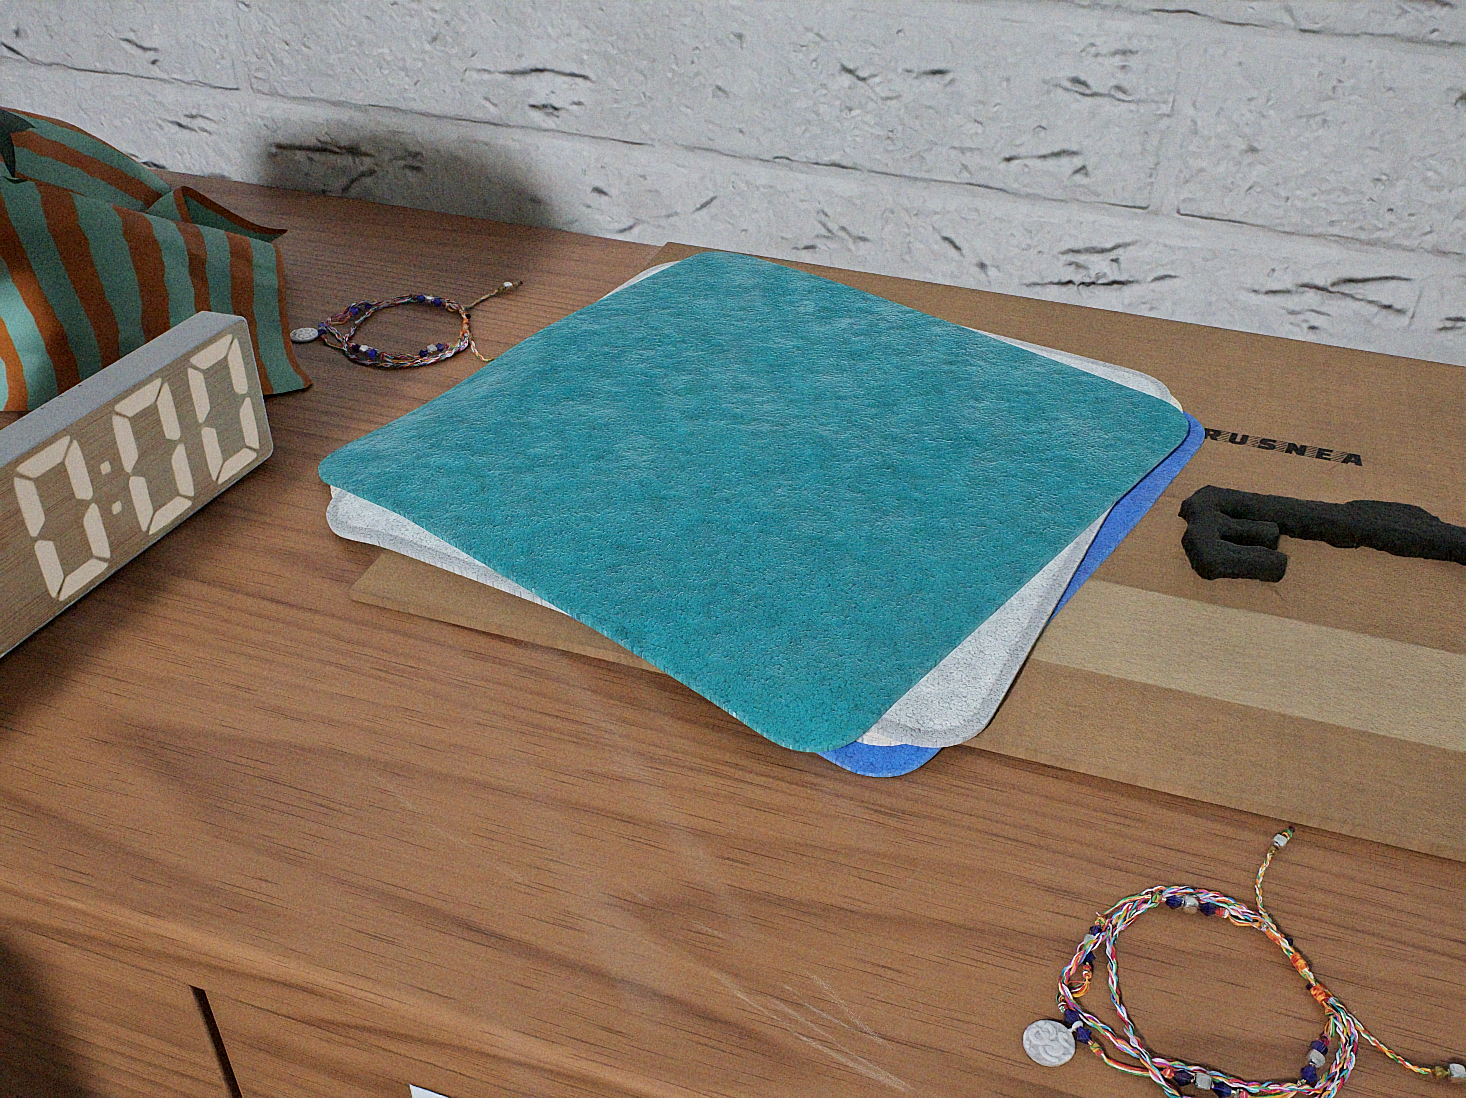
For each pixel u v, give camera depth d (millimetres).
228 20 712
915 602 437
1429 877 366
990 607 436
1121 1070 317
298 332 602
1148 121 594
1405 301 602
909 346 577
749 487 489
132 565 467
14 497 414
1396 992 336
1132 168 608
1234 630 442
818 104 637
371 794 384
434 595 449
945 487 491
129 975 383
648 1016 328
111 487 450
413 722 408
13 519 416
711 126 660
